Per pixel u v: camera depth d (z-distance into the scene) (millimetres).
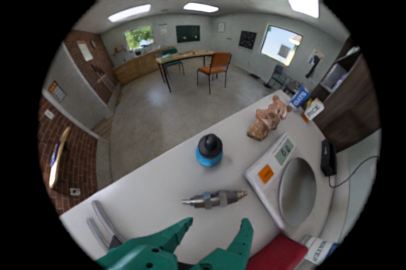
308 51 705
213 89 1837
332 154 129
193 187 142
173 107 1484
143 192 123
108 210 70
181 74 2302
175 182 144
